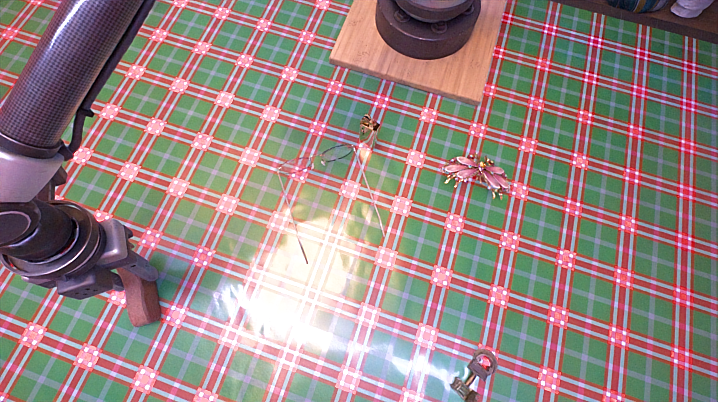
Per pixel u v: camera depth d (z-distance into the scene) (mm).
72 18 191
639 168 537
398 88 576
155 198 508
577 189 524
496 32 596
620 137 553
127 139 538
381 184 521
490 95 574
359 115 558
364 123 483
